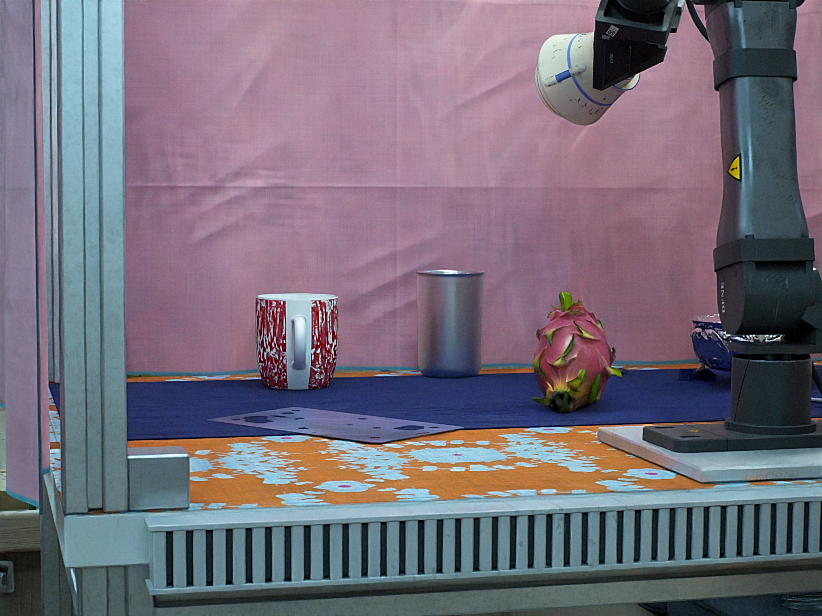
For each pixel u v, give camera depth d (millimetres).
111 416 1070
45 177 1751
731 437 1264
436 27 1879
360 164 1890
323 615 1124
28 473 1102
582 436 1411
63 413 1063
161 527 1052
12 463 1123
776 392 1278
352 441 1379
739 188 1305
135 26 1816
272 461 1278
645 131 1954
